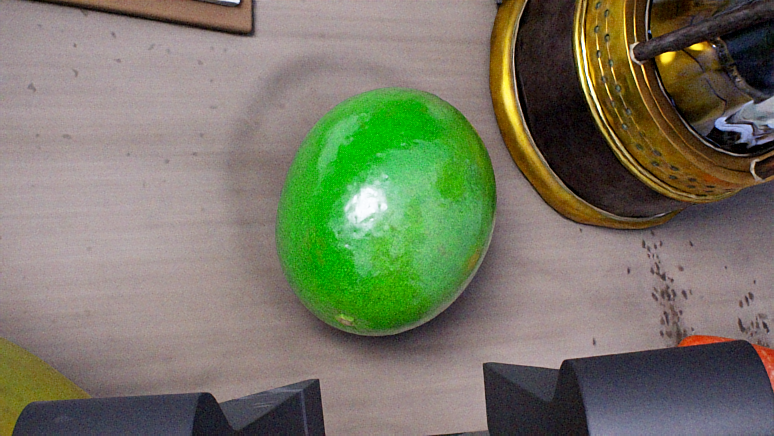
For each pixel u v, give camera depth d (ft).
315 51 1.358
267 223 1.300
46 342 1.173
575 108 1.381
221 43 1.306
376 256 1.170
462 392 1.382
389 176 1.173
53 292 1.183
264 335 1.280
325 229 1.175
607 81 1.346
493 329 1.414
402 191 1.172
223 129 1.292
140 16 1.260
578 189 1.447
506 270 1.434
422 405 1.355
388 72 1.398
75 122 1.218
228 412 0.635
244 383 1.262
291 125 1.330
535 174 1.446
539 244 1.462
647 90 1.325
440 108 1.230
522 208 1.458
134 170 1.240
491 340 1.410
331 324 1.230
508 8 1.462
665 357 0.515
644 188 1.402
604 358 0.518
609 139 1.369
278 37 1.339
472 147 1.223
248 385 1.263
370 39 1.393
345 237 1.171
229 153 1.291
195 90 1.284
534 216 1.464
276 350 1.284
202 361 1.244
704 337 1.467
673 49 1.290
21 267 1.173
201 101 1.285
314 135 1.224
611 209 1.466
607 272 1.504
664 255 1.550
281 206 1.218
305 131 1.337
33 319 1.171
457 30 1.452
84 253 1.203
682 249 1.566
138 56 1.260
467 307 1.402
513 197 1.454
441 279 1.194
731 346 0.519
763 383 0.502
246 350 1.268
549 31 1.405
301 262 1.193
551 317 1.454
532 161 1.441
